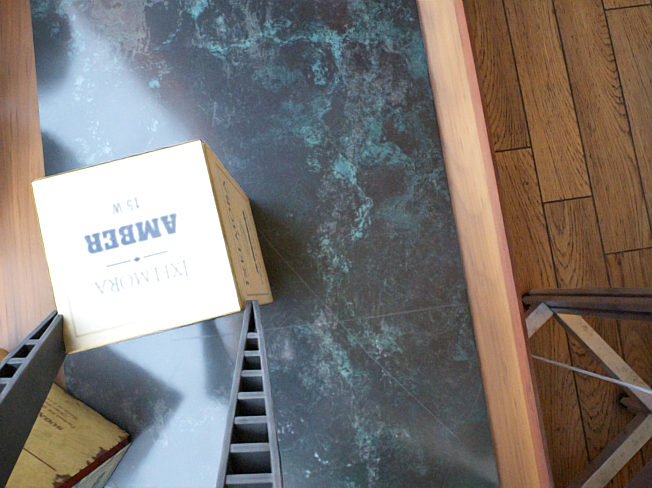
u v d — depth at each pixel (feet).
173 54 1.025
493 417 0.973
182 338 0.972
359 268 0.987
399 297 0.982
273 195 0.999
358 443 0.956
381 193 1.001
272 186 1.001
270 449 0.417
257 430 0.448
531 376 0.985
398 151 1.009
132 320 0.589
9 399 0.477
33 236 0.999
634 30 4.326
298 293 0.982
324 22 1.034
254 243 0.898
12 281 0.990
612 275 4.126
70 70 1.020
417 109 1.018
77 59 1.022
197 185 0.605
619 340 4.077
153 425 0.956
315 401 0.963
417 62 1.027
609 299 2.829
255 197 0.999
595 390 4.038
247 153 1.007
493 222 1.008
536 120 4.243
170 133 1.009
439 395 0.965
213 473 0.949
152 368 0.966
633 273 4.129
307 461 0.952
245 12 1.034
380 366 0.970
